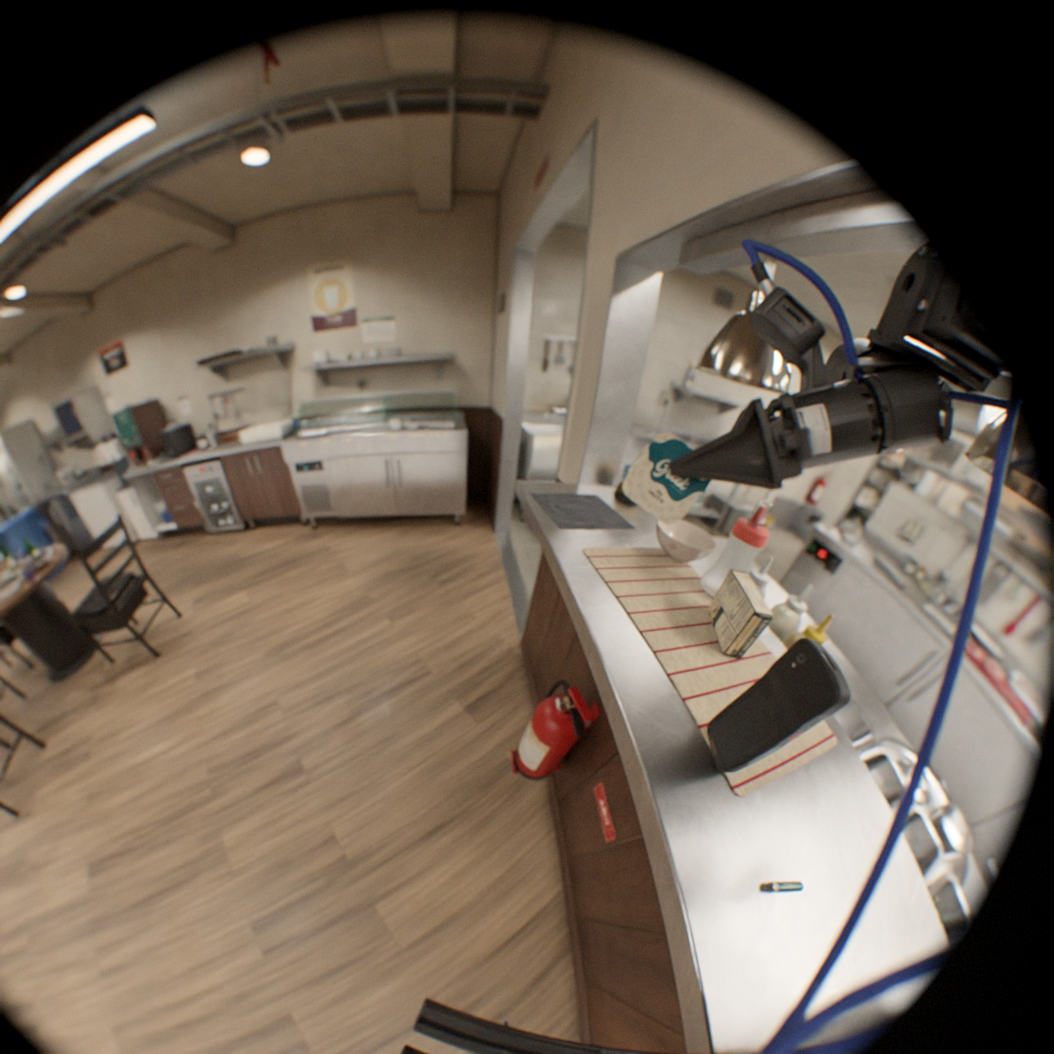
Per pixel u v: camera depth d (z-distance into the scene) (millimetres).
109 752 1083
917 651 670
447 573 2198
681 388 2179
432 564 2282
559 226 1478
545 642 1264
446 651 1673
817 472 2645
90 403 1912
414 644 1708
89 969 403
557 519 672
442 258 1703
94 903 588
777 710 200
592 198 442
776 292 98
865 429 97
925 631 635
